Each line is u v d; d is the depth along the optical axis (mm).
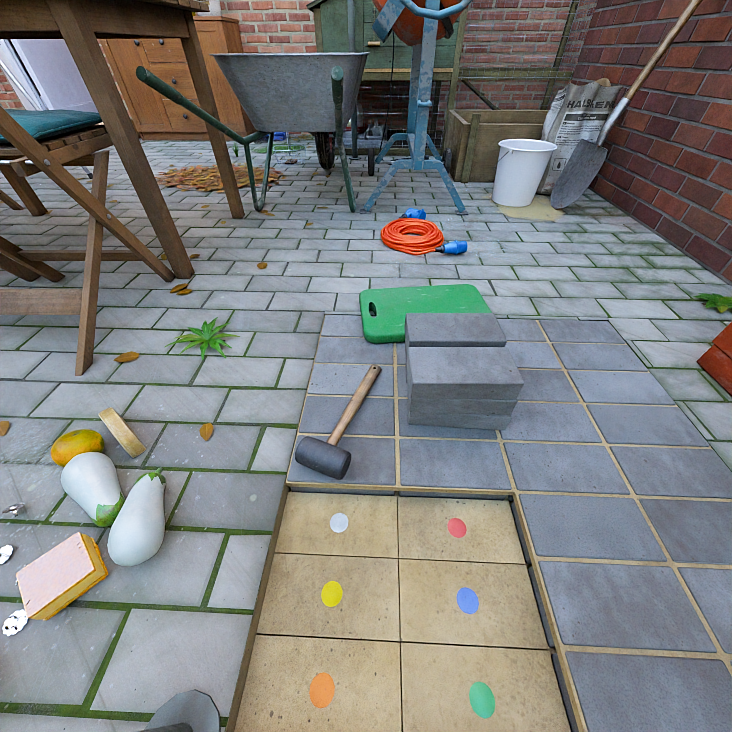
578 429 711
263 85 1314
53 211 1695
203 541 552
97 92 813
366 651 482
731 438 697
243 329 975
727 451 673
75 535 514
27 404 768
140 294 1113
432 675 463
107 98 821
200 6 1125
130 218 1623
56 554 496
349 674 464
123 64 2661
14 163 702
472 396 638
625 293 1112
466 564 563
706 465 649
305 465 621
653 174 1478
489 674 464
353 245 1388
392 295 1039
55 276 1163
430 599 527
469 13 2638
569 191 1633
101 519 537
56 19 725
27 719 404
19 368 854
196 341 909
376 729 426
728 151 1159
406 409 752
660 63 1455
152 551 507
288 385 811
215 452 674
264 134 1533
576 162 1628
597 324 984
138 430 714
